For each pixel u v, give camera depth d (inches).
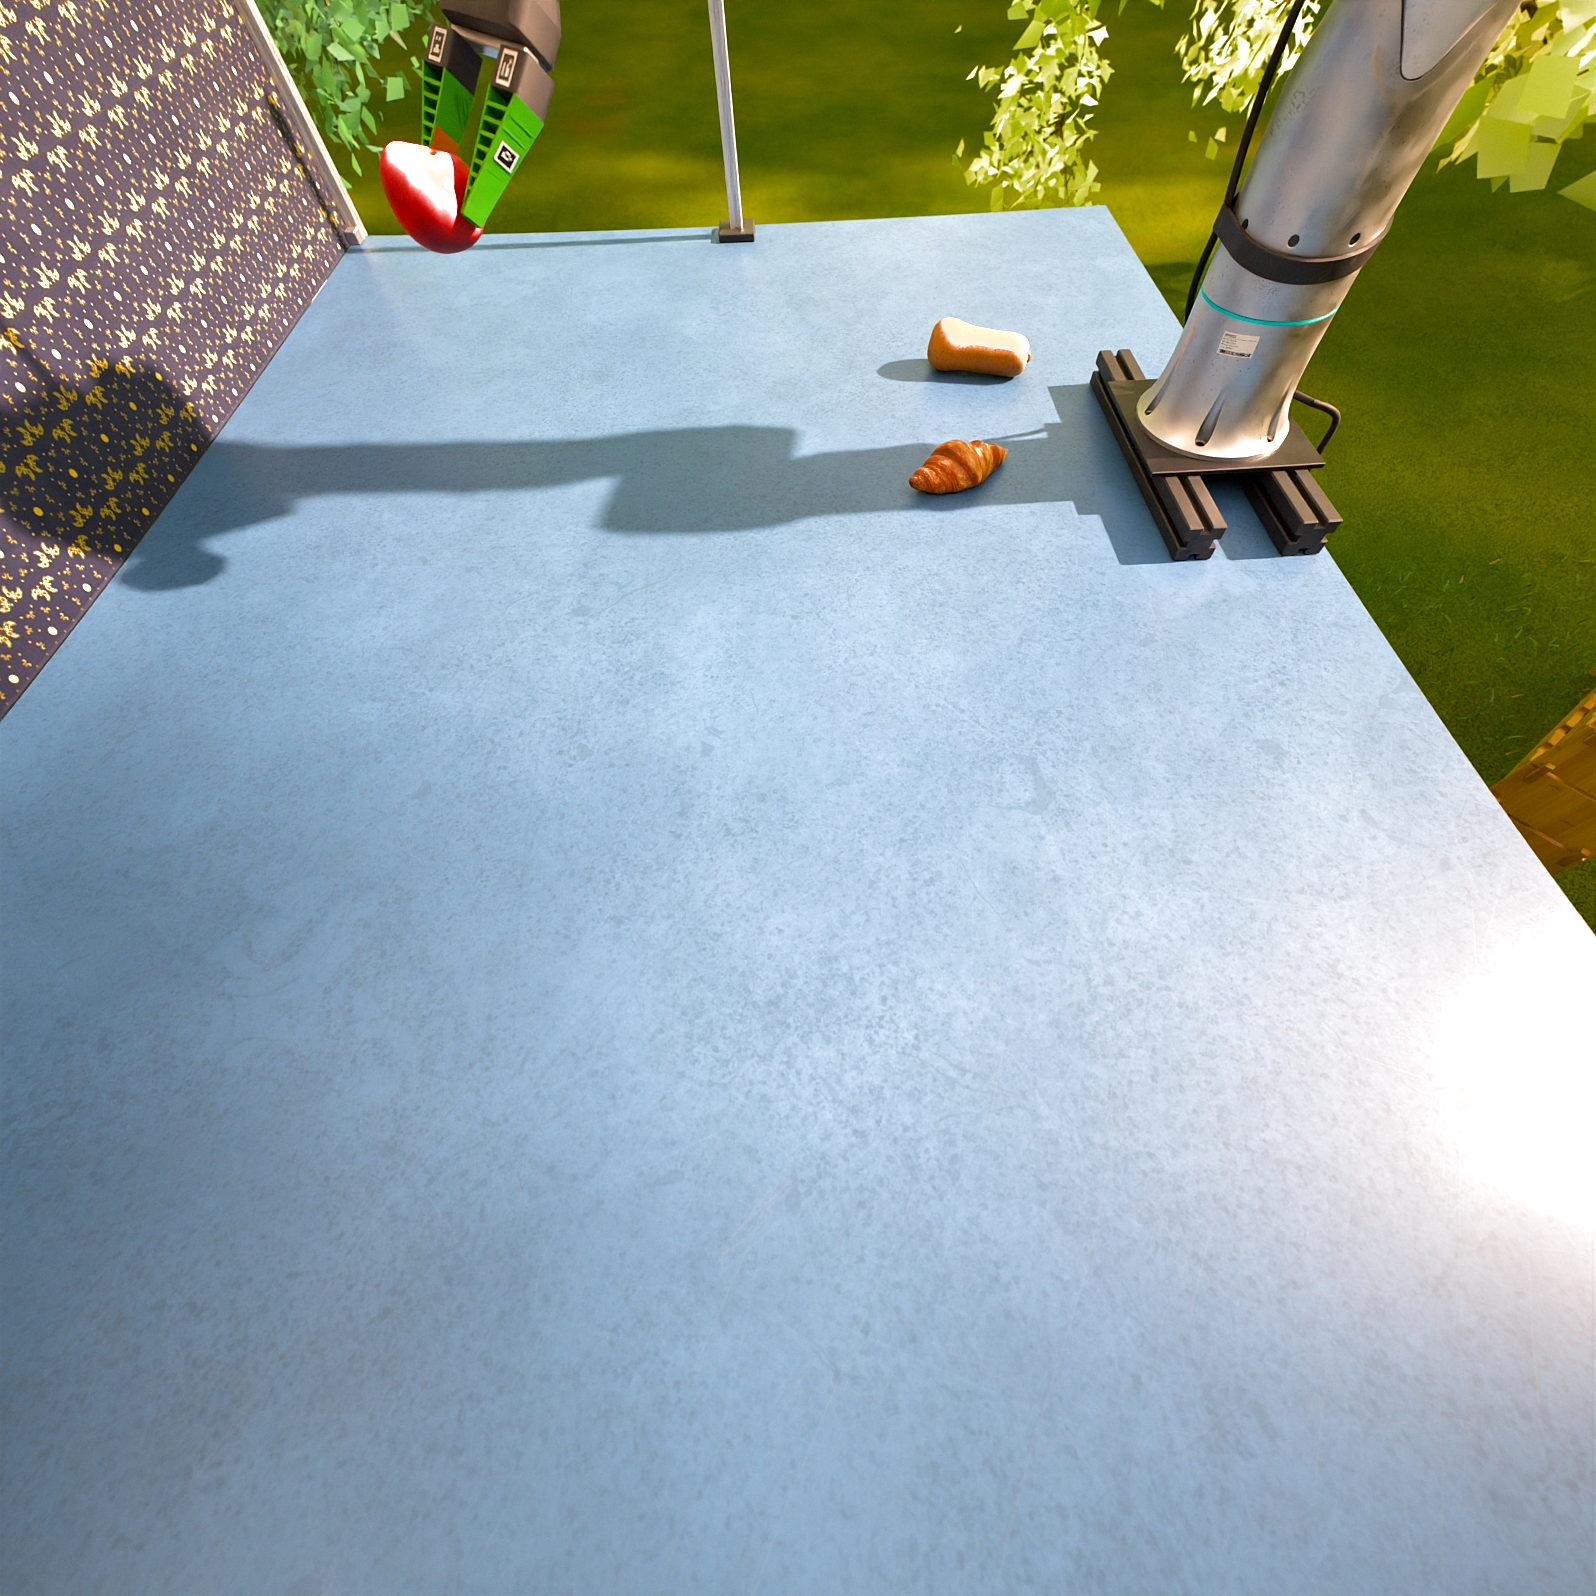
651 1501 14.27
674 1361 15.39
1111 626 26.94
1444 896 20.75
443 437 34.99
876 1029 19.11
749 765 23.88
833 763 23.84
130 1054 19.25
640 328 40.50
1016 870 21.55
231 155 38.00
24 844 22.89
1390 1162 17.14
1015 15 82.03
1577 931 20.12
